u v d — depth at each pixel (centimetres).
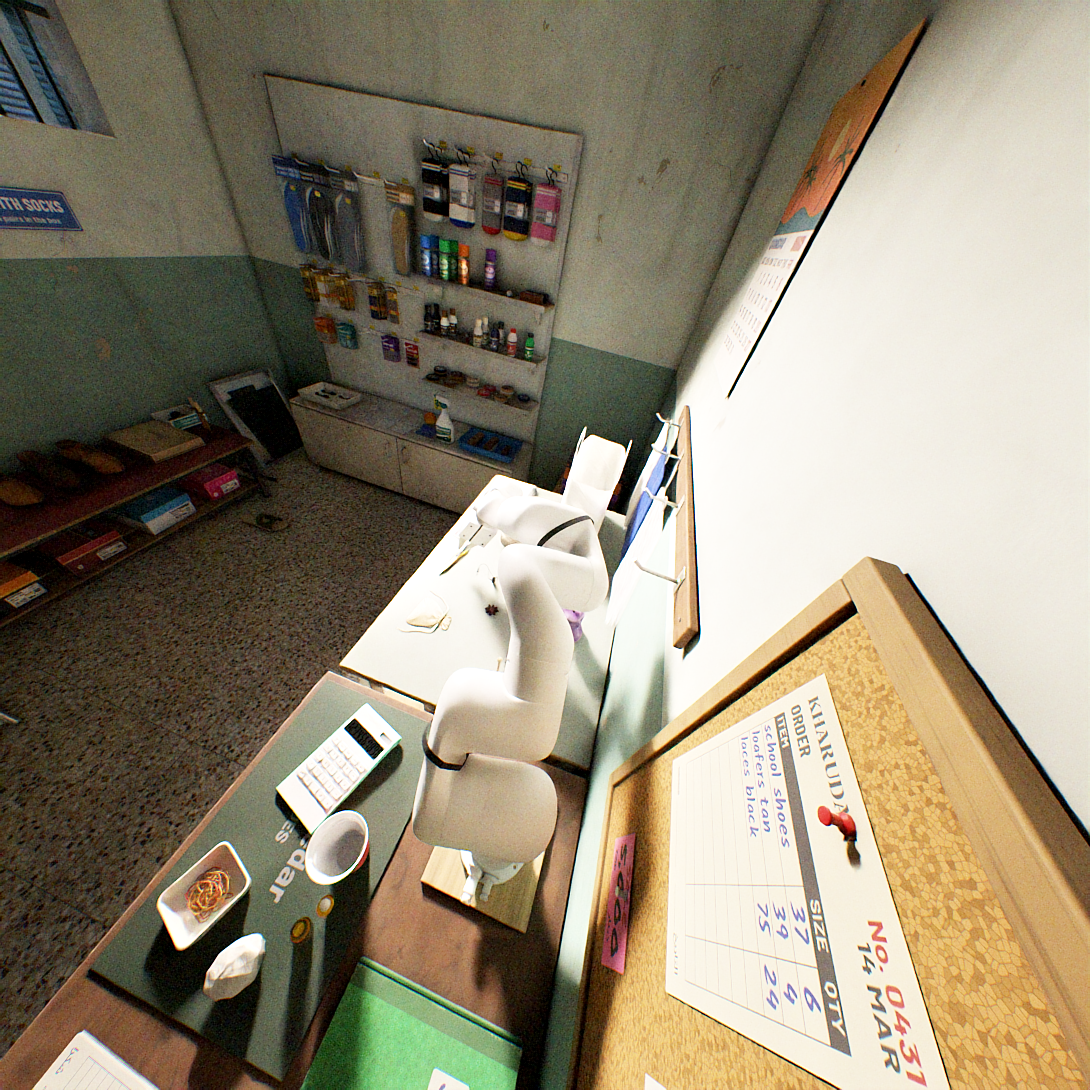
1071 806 11.0
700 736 31.2
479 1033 45.7
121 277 161.2
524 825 39.1
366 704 72.0
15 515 131.4
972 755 12.1
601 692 84.6
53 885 97.7
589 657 91.0
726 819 24.0
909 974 12.1
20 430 148.2
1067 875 9.5
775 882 18.6
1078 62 19.2
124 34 140.6
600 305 168.8
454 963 51.0
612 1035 28.9
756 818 21.4
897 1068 11.6
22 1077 39.9
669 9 113.1
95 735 122.8
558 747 74.2
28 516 132.3
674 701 43.3
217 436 186.5
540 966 52.1
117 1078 40.3
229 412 210.1
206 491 193.1
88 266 151.1
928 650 14.9
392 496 243.2
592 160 139.4
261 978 47.1
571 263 162.0
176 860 53.8
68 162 138.0
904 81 38.9
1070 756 11.3
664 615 59.2
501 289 175.4
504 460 201.5
